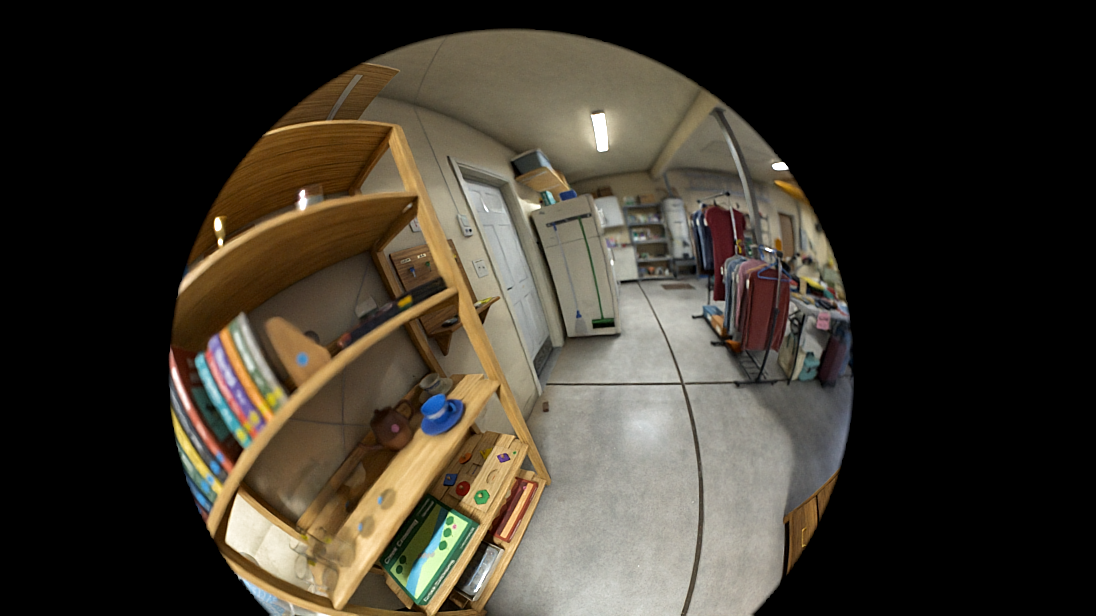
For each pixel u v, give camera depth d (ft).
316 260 1.091
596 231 5.252
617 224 10.922
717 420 2.854
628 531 2.226
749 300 2.161
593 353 6.874
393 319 1.171
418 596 1.038
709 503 1.786
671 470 2.705
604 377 5.637
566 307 7.524
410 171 1.027
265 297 0.785
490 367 2.130
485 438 3.181
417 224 2.359
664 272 11.690
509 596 1.858
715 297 4.042
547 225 5.783
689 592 0.798
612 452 3.638
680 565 1.279
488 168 3.738
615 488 2.985
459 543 1.608
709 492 1.932
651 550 1.764
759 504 1.016
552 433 4.679
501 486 2.334
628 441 3.676
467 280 3.367
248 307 0.616
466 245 3.367
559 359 7.325
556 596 1.699
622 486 2.955
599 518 2.643
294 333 0.674
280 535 0.593
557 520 2.896
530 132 3.835
